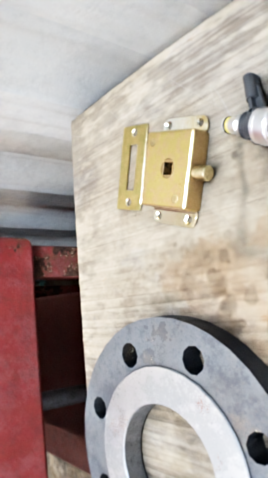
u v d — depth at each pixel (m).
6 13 0.290
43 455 0.462
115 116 0.332
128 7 0.301
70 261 0.534
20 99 0.366
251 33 0.225
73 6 0.294
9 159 0.584
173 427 0.273
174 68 0.277
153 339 0.268
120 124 0.326
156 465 0.286
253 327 0.225
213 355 0.227
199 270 0.257
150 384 0.266
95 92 0.385
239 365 0.213
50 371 0.848
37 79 0.350
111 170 0.335
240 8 0.231
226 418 0.218
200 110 0.258
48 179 0.650
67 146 0.572
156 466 0.286
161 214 0.286
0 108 0.378
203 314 0.254
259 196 0.223
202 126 0.254
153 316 0.291
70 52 0.339
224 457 0.216
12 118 0.402
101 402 0.328
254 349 0.224
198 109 0.259
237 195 0.235
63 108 0.391
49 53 0.333
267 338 0.217
